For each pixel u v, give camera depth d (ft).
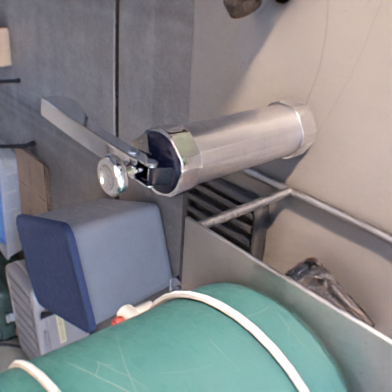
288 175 1.820
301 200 1.759
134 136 6.986
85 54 7.465
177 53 5.836
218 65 1.947
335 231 1.717
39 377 0.983
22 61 9.385
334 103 1.587
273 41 1.709
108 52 6.961
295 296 1.252
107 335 1.174
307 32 1.590
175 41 5.807
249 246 2.056
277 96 1.763
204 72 2.019
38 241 6.810
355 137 1.559
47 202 9.919
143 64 6.401
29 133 9.947
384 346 1.071
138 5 6.165
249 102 1.874
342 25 1.484
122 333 1.169
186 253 1.572
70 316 6.622
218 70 1.954
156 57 6.158
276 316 1.220
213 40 1.931
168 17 5.789
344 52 1.506
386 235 1.523
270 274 1.303
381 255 1.591
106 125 7.498
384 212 1.544
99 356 1.067
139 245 6.721
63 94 8.349
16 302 9.480
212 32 1.923
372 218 1.585
